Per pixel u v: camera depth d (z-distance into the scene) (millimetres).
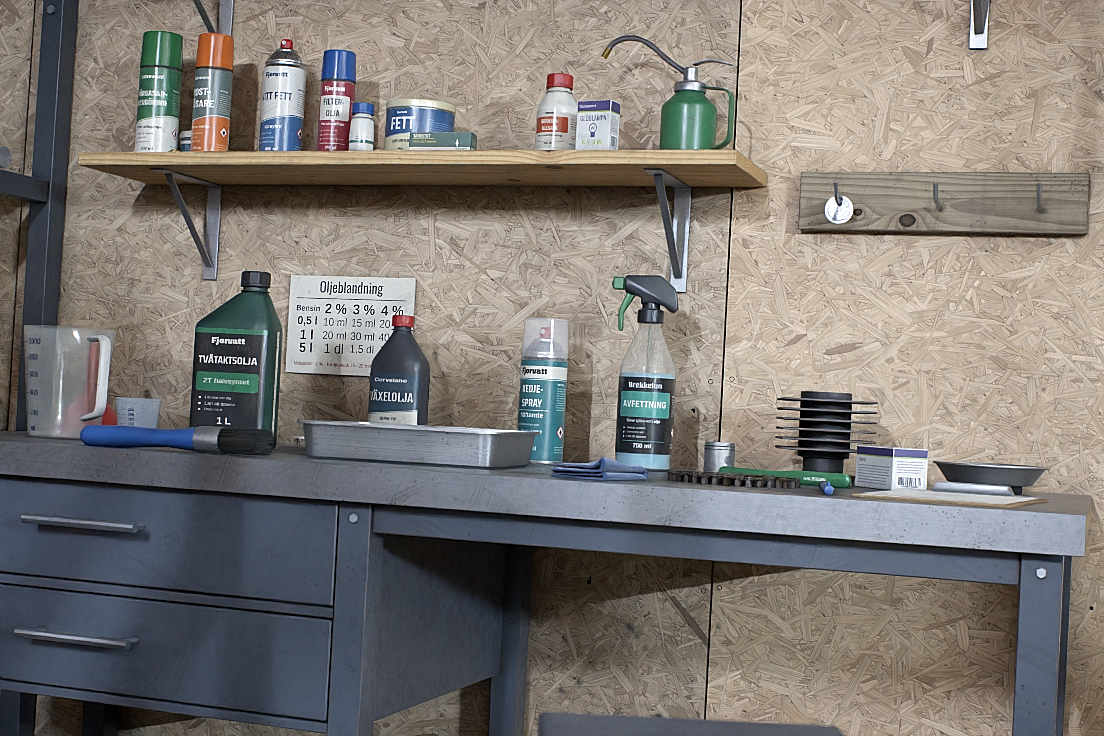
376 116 2464
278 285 2507
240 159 2311
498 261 2388
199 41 2421
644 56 2327
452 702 2382
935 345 2174
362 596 1807
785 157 2252
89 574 1927
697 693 2261
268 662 1843
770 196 2257
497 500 1730
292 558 1838
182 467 1860
